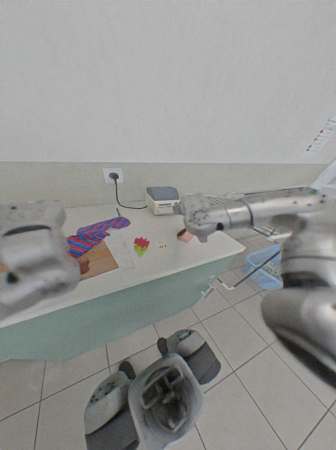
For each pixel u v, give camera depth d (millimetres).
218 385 731
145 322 791
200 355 356
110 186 700
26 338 367
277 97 702
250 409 670
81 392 686
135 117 546
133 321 671
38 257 143
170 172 772
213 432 611
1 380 704
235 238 1780
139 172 706
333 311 101
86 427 270
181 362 311
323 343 95
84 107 475
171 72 495
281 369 798
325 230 155
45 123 467
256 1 454
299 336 111
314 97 782
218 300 1133
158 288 479
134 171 693
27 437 576
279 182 1254
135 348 842
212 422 633
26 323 314
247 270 1312
